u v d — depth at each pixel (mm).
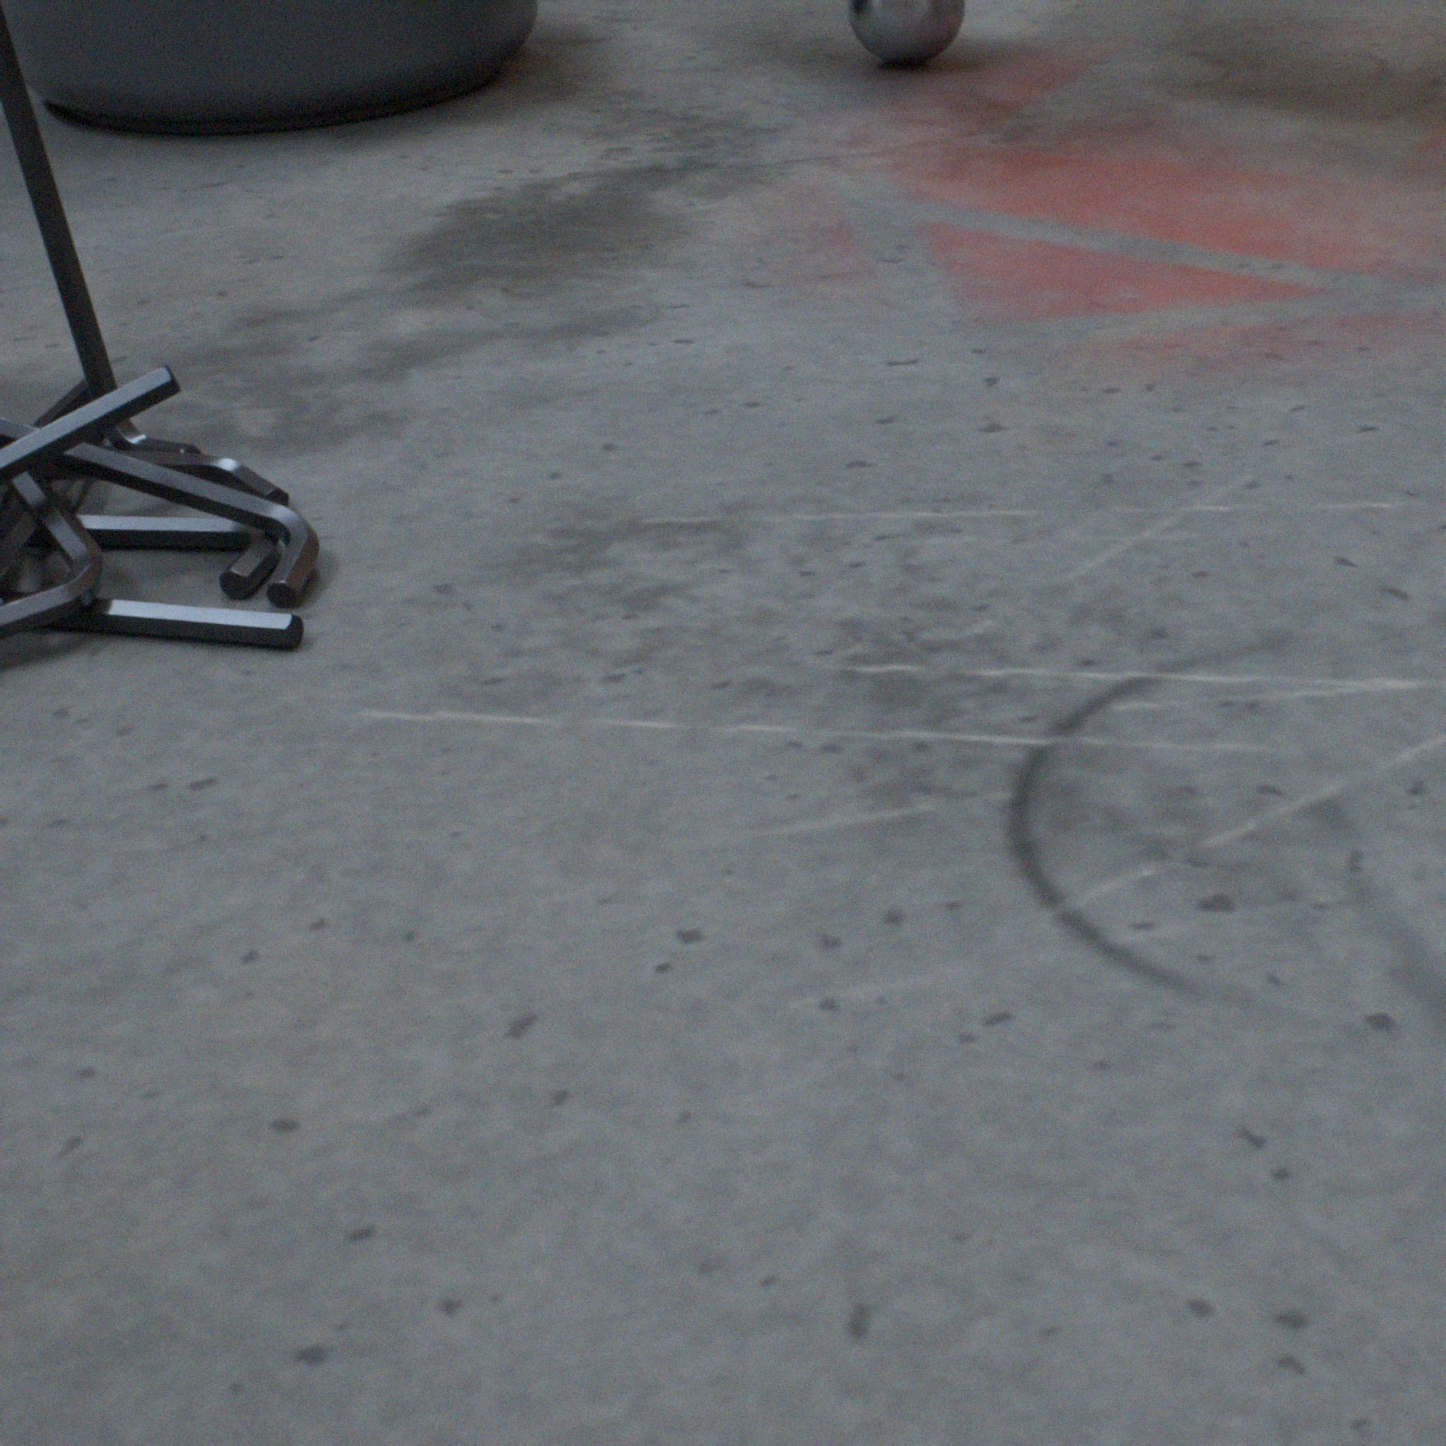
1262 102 1093
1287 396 769
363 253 938
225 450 759
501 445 755
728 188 1000
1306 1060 461
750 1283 411
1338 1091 452
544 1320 405
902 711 591
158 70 1072
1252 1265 410
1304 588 644
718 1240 421
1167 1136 442
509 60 1218
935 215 956
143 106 1087
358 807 558
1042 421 757
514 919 514
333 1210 432
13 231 981
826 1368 392
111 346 851
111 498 728
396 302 883
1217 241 909
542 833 545
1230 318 836
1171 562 661
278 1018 485
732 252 923
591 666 618
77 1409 390
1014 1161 437
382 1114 456
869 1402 385
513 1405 387
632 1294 409
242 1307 410
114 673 624
